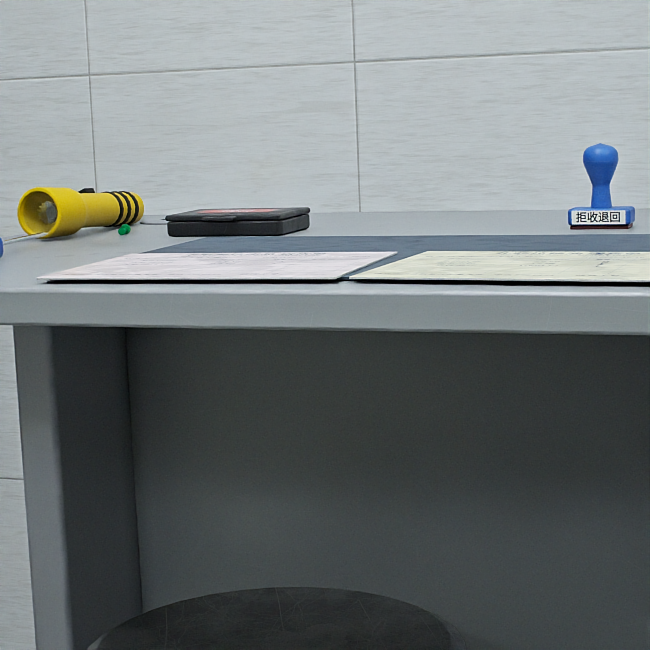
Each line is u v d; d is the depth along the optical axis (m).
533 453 1.353
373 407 1.399
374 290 0.917
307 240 1.223
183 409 1.467
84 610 1.408
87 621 1.414
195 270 1.023
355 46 1.521
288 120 1.558
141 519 1.502
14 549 1.753
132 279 0.998
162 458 1.483
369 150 1.533
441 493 1.389
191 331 1.451
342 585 1.437
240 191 1.588
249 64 1.563
